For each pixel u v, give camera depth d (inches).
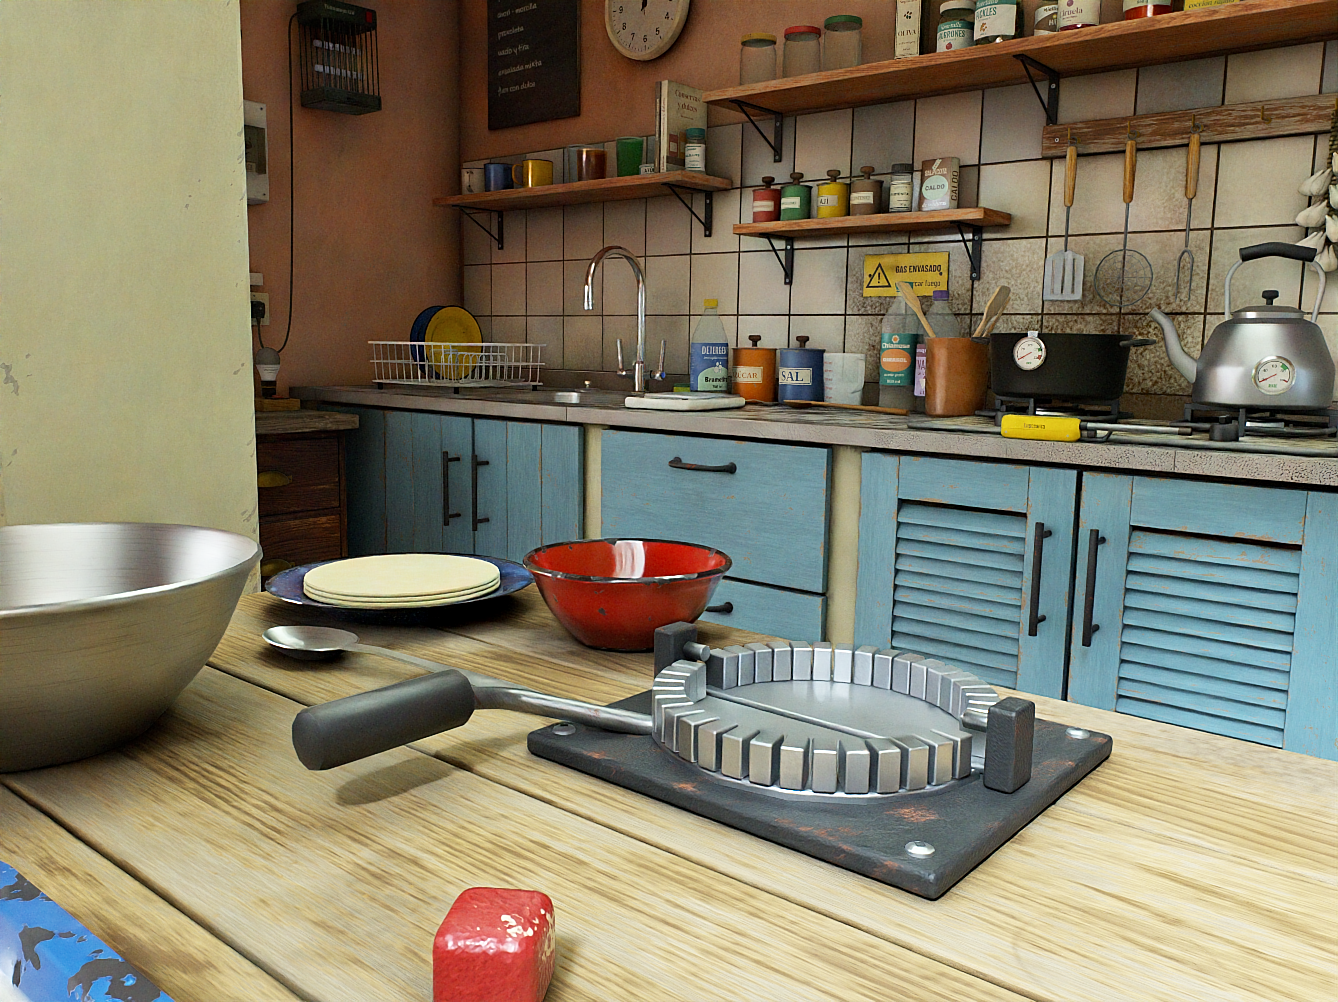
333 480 103.36
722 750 16.05
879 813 15.25
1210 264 77.36
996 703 16.18
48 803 16.11
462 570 28.37
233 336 32.58
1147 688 60.84
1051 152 82.80
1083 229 82.59
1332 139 70.06
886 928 13.02
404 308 123.94
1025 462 65.37
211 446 32.40
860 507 71.16
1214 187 76.57
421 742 18.73
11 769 17.02
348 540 109.50
